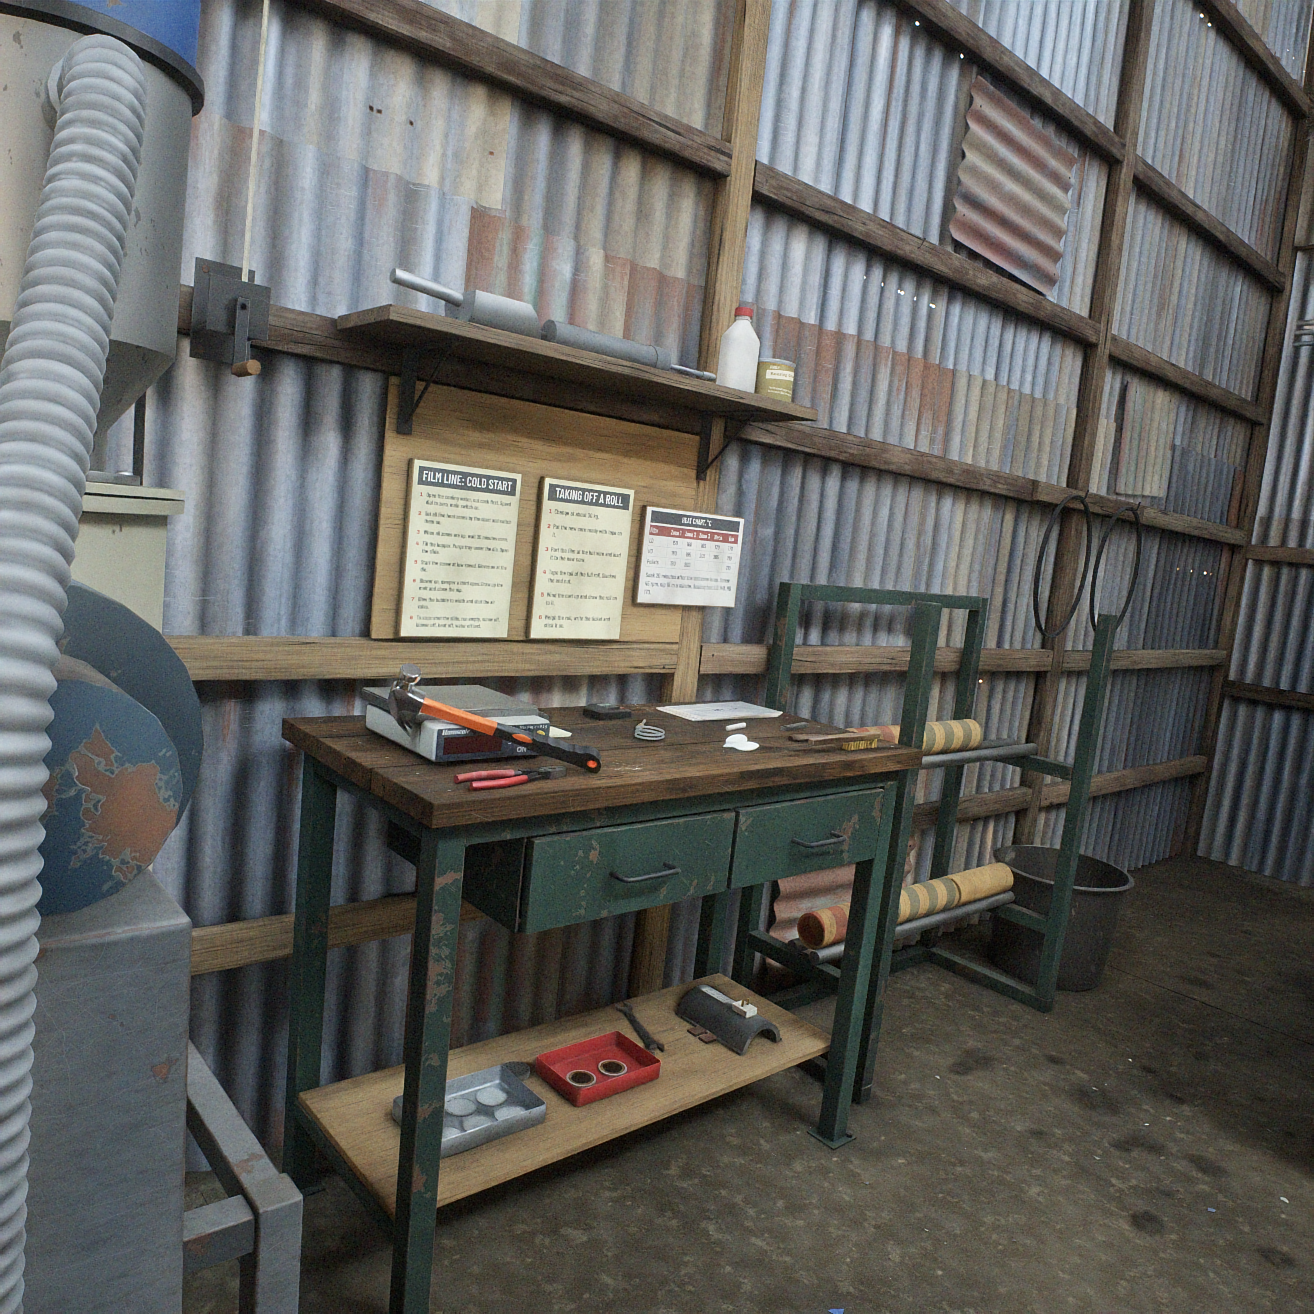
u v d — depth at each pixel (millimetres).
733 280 2196
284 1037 1852
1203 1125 2292
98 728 441
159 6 669
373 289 1736
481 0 1781
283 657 1676
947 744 2564
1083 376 3345
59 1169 509
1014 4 2801
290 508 1696
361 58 1650
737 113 2129
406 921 1916
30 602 392
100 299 485
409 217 1762
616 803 1488
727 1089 1897
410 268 1777
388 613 1788
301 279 1644
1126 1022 2810
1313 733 4328
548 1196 1826
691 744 1824
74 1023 504
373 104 1692
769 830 1760
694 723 2031
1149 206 3522
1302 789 4359
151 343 711
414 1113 1384
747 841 1726
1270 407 4415
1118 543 3768
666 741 1825
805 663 2567
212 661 1600
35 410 431
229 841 1720
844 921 2405
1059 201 3065
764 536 2485
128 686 524
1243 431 4406
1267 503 4483
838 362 2563
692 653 2299
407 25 1633
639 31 2010
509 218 1887
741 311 2084
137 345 699
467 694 1661
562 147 1944
